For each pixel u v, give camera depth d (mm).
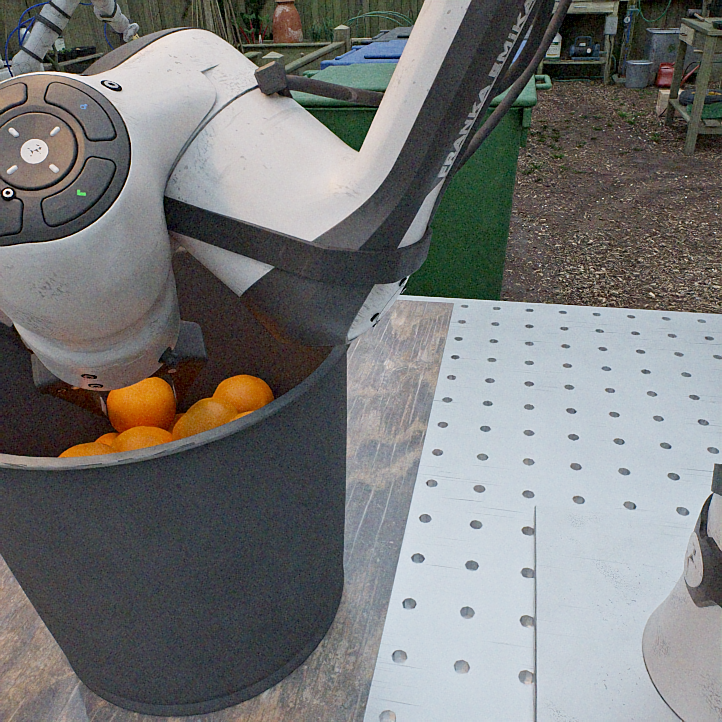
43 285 259
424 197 293
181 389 547
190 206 306
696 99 4576
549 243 3425
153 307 338
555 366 882
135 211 259
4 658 535
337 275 293
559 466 712
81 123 246
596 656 508
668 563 581
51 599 418
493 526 642
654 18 7420
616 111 6065
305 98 1658
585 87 7137
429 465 723
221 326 604
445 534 636
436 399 828
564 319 991
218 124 300
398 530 639
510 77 327
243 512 391
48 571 395
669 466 705
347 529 643
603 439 748
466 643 535
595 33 7633
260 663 480
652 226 3593
